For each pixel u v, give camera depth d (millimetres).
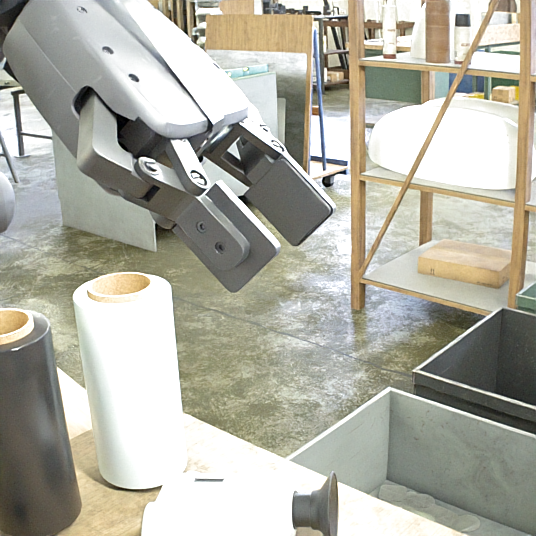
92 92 347
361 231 3424
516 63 3019
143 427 891
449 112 3094
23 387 770
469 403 1629
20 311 820
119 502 908
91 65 340
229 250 341
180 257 4267
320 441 1466
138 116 337
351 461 1570
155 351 872
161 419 901
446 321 3393
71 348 3258
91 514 885
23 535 825
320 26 9306
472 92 8580
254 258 346
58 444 821
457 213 4863
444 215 4830
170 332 891
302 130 5120
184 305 3655
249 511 769
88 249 4443
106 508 896
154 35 367
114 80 338
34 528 823
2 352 749
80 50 341
